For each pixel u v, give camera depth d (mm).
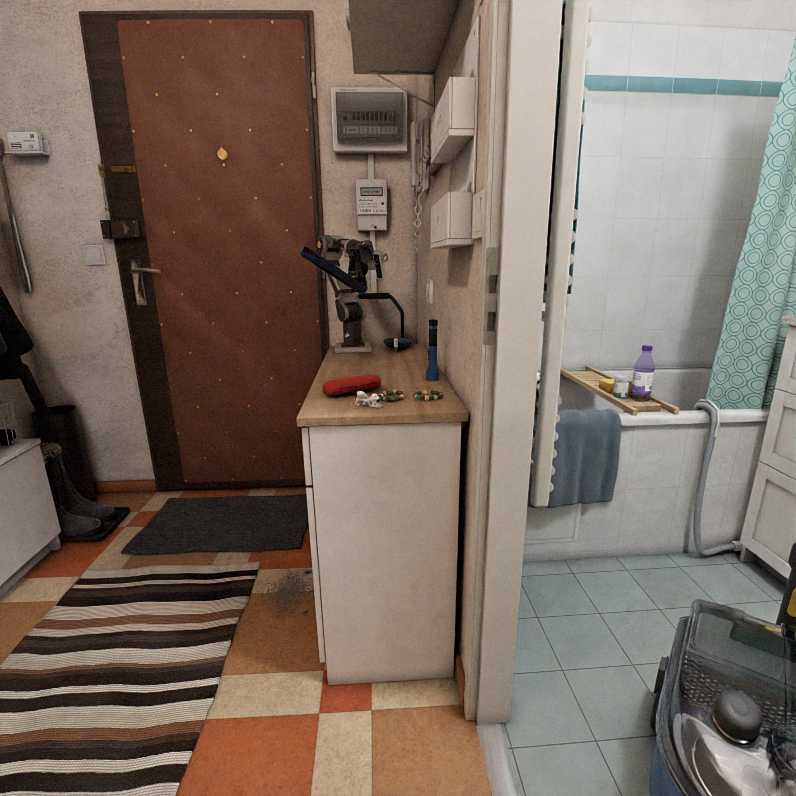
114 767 1004
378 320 2122
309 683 1222
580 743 1055
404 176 1957
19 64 1753
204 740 1071
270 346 2086
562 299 883
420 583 1141
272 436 2214
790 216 1435
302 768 1010
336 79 1839
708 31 1858
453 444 1041
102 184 1868
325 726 1105
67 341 2062
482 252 826
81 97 1799
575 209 852
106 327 2056
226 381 2125
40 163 1855
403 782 980
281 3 1753
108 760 1019
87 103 1806
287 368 2122
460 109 869
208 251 1960
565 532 1685
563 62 783
